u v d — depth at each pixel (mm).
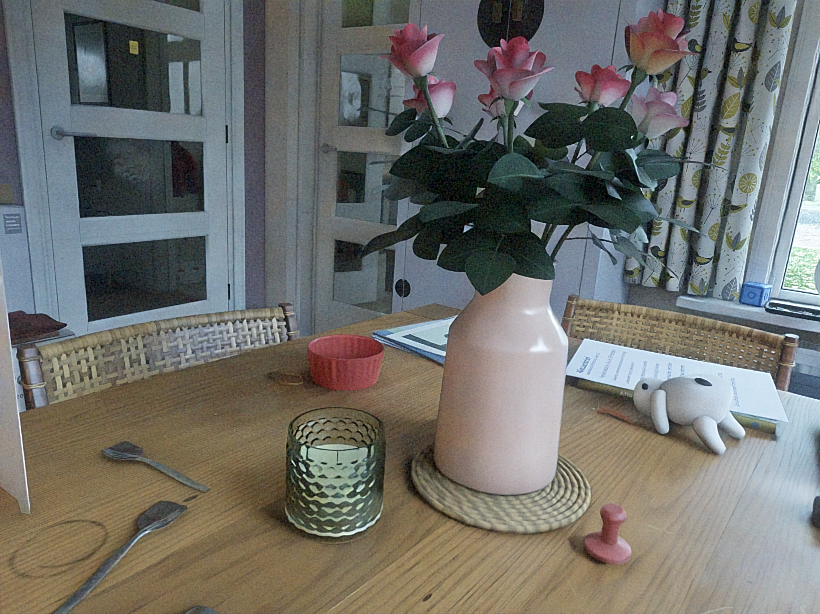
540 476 599
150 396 784
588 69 1804
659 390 778
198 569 479
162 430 697
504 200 479
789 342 1118
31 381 808
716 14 1795
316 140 3185
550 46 1859
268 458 652
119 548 497
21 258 2321
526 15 1884
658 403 771
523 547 532
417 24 2118
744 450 743
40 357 821
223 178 3118
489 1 1947
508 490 589
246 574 477
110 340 910
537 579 493
